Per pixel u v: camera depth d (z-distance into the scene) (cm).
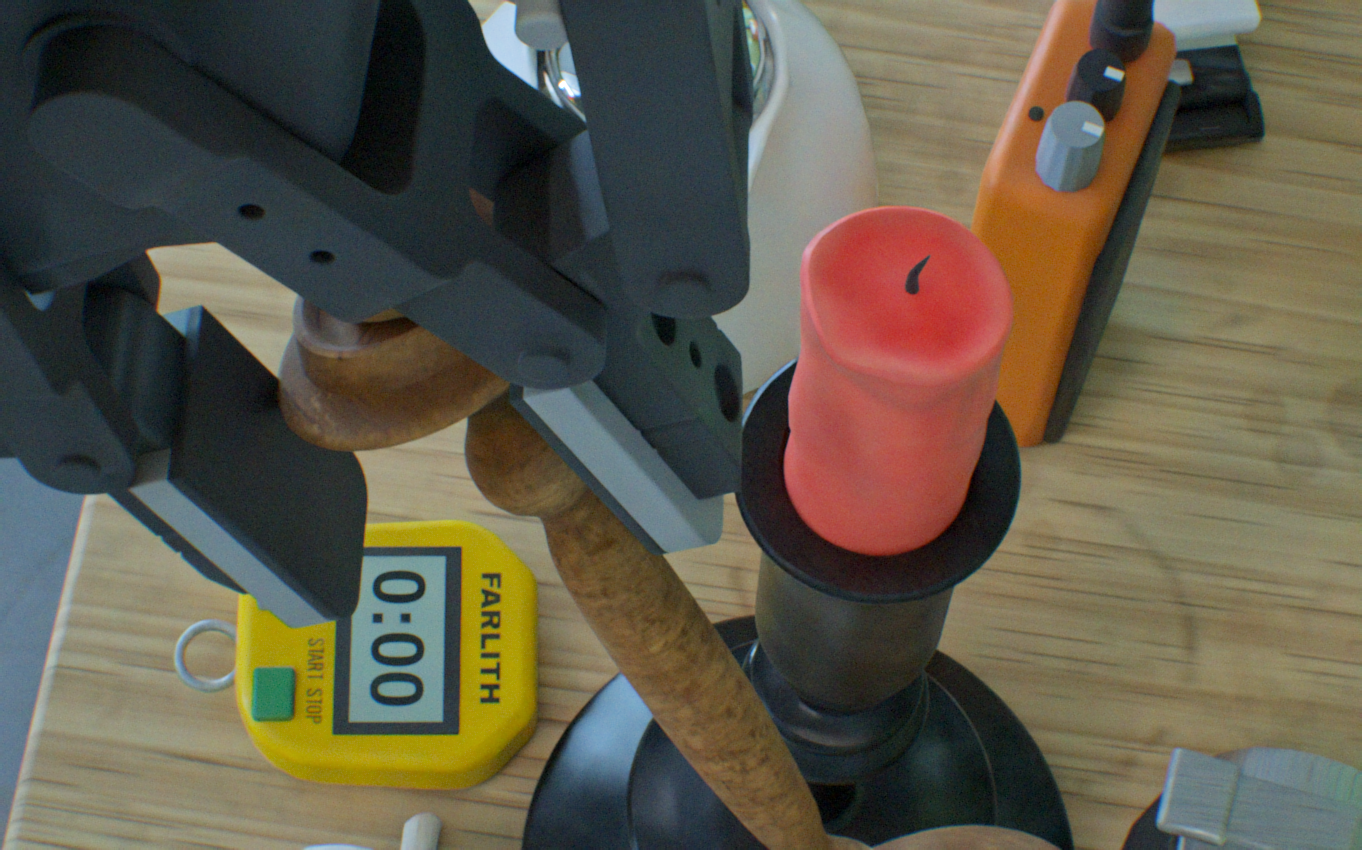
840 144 74.8
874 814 66.8
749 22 73.0
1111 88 67.0
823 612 53.2
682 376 32.0
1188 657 76.4
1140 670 76.2
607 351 31.2
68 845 73.7
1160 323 80.3
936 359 45.4
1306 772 69.2
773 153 73.0
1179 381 79.6
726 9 27.8
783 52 73.3
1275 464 78.6
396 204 28.3
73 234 29.0
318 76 26.9
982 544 50.9
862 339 45.4
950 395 45.9
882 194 81.7
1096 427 79.0
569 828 71.9
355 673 73.6
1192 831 67.6
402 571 74.7
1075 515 77.9
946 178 81.9
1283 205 81.8
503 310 29.7
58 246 29.2
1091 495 78.2
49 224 28.9
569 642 76.2
